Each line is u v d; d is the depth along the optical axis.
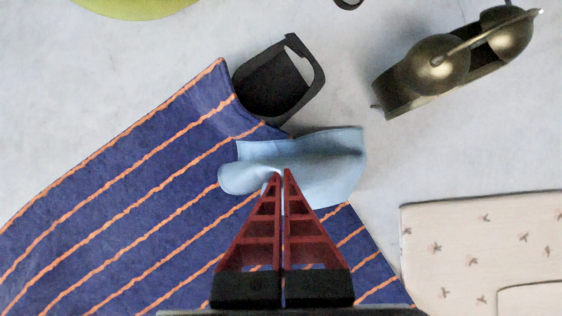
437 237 0.319
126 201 0.308
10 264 0.306
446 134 0.325
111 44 0.304
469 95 0.324
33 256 0.305
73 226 0.307
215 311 0.104
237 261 0.126
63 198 0.305
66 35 0.301
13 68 0.300
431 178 0.327
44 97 0.303
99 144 0.308
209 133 0.308
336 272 0.107
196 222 0.313
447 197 0.329
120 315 0.314
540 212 0.323
